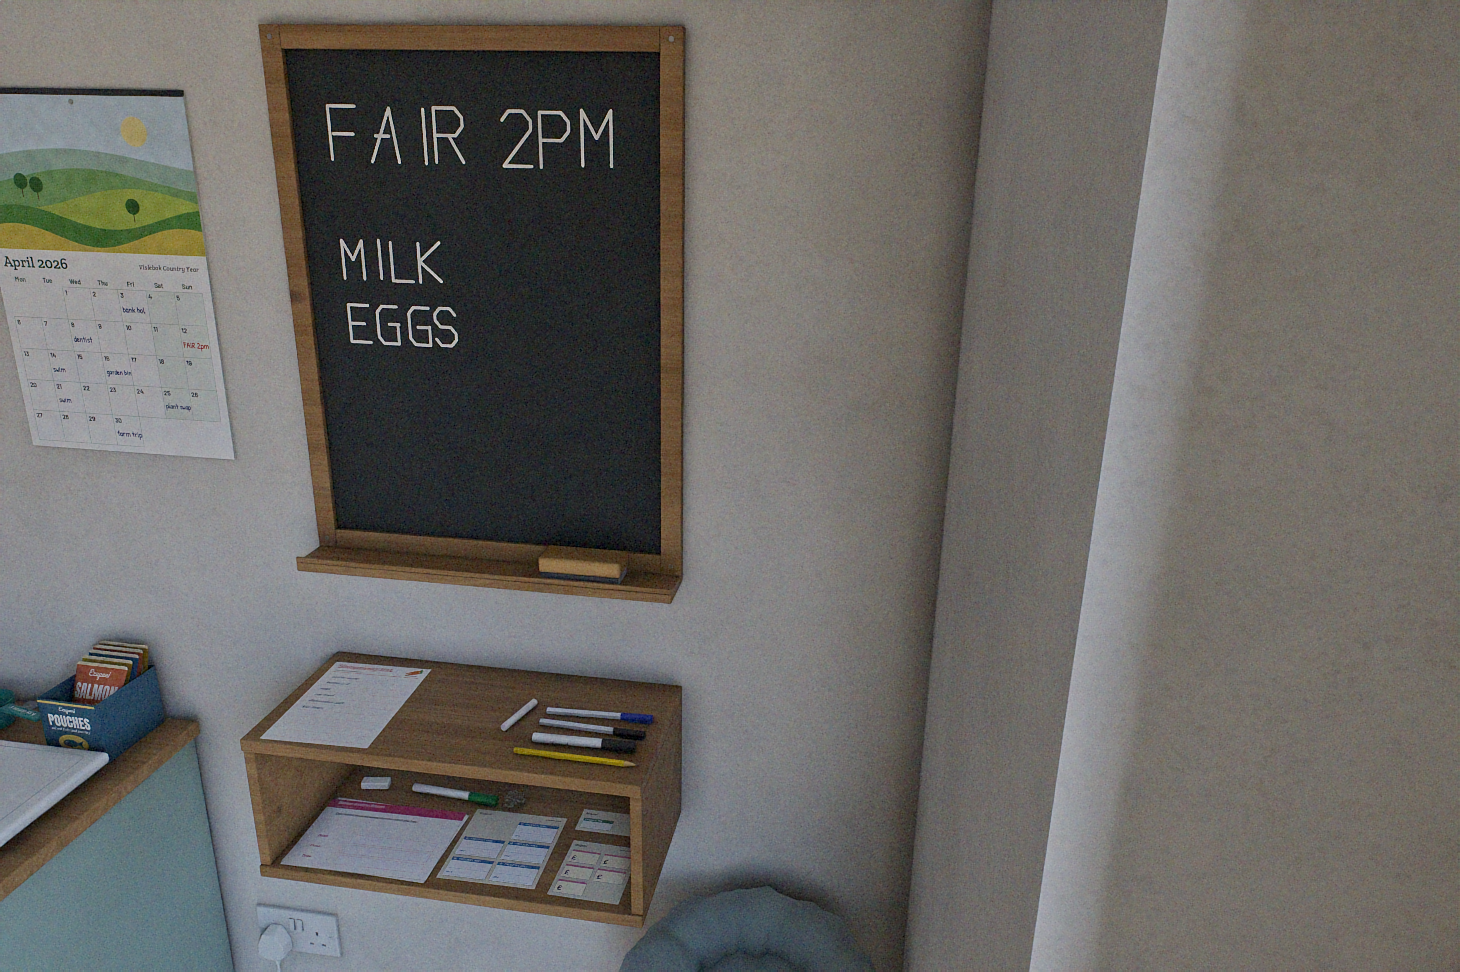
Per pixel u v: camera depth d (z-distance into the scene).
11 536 1.613
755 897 1.513
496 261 1.337
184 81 1.337
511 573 1.428
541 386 1.382
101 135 1.374
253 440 1.489
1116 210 0.408
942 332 1.281
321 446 1.456
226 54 1.316
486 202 1.315
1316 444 0.386
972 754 0.797
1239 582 0.408
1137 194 0.374
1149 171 0.366
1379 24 0.341
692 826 1.578
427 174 1.315
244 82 1.324
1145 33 0.379
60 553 1.608
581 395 1.377
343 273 1.376
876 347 1.301
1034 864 0.489
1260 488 0.395
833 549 1.397
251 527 1.536
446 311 1.370
